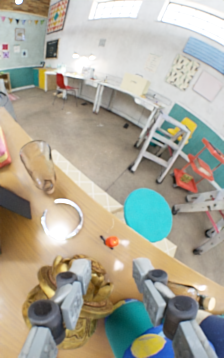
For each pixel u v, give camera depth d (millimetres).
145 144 1123
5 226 114
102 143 1560
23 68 2041
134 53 1344
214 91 1046
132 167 1358
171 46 931
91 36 1317
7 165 173
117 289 113
